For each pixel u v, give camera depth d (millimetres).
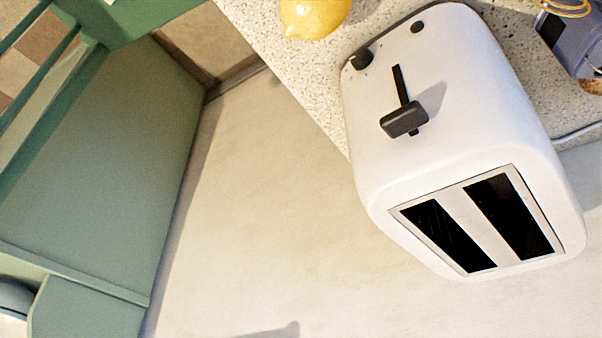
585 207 481
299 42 410
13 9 1187
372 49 384
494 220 355
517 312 462
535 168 272
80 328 747
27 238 723
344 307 603
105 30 732
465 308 498
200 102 1354
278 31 400
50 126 631
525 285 473
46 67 653
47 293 720
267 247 782
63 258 766
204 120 1315
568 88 447
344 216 706
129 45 1148
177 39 1252
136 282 886
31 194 757
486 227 337
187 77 1341
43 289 716
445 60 308
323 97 469
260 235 815
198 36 1241
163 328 834
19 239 711
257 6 379
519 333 449
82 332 748
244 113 1168
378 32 398
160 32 1234
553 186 288
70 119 890
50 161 814
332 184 771
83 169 873
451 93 287
